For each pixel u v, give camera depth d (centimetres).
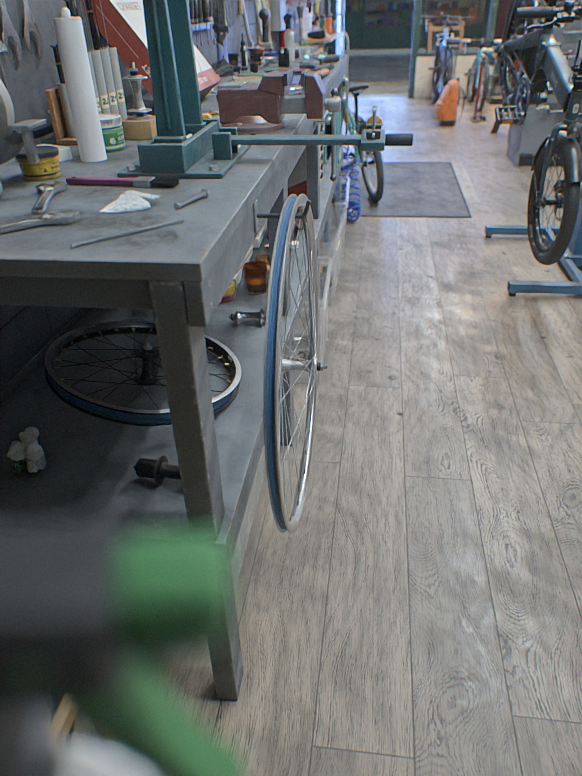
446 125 648.2
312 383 119.8
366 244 346.3
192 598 8.8
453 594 142.5
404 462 183.4
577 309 268.2
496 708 119.5
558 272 304.1
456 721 117.6
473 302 277.2
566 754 112.0
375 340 249.1
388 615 138.2
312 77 136.9
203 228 82.4
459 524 161.3
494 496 169.9
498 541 155.9
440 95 715.5
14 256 75.1
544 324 257.0
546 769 109.9
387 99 834.2
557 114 465.5
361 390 217.7
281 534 160.0
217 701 122.3
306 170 240.6
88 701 9.8
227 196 95.7
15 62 130.5
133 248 76.4
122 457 116.7
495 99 765.4
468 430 196.0
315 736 115.9
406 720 118.0
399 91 900.1
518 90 290.6
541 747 113.1
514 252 329.2
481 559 151.1
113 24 155.0
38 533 9.5
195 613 8.8
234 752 13.2
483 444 189.7
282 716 119.3
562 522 160.9
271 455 91.6
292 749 114.0
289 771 110.8
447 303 277.1
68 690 8.7
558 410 204.0
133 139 137.7
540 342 243.9
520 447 187.9
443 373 225.9
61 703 8.9
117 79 152.1
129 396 134.9
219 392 135.2
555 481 174.4
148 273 73.2
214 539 9.6
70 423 126.7
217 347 146.3
